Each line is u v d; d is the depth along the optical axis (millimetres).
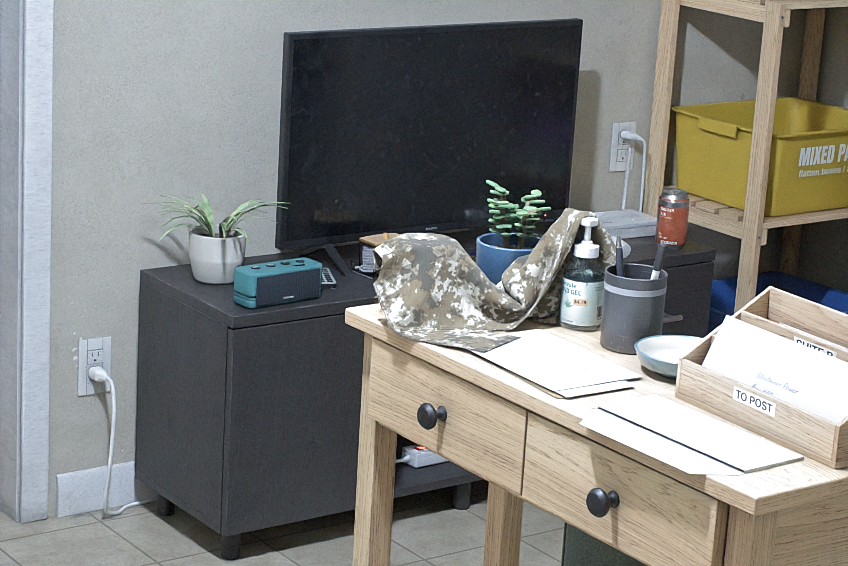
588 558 3070
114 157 4021
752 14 4524
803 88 5046
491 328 2732
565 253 2748
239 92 4150
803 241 5168
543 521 4265
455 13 4416
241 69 4140
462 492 4288
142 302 4065
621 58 4723
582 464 2443
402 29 4121
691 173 4786
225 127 4152
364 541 2870
